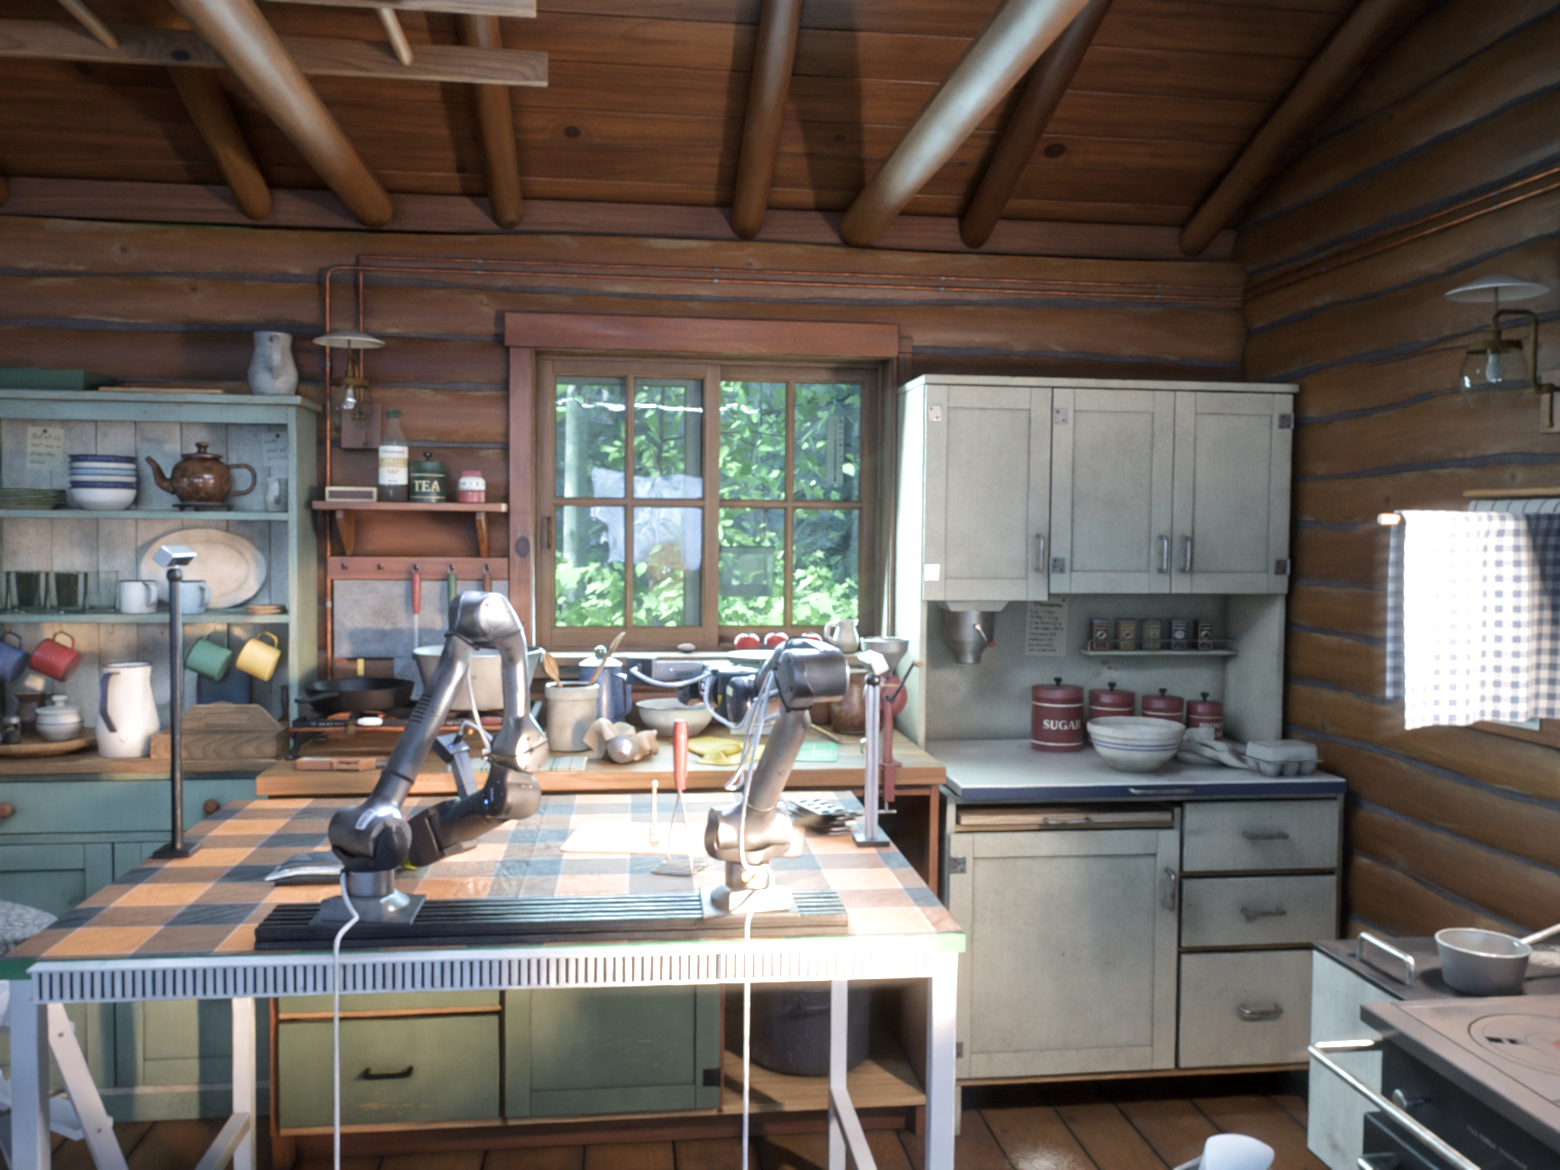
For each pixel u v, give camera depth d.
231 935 1.734
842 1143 2.711
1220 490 3.252
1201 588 3.250
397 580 3.297
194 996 1.625
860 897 1.944
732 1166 2.792
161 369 3.215
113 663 3.016
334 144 2.668
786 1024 3.012
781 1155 2.844
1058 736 3.299
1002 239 3.556
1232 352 3.581
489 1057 2.774
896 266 3.442
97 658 3.197
